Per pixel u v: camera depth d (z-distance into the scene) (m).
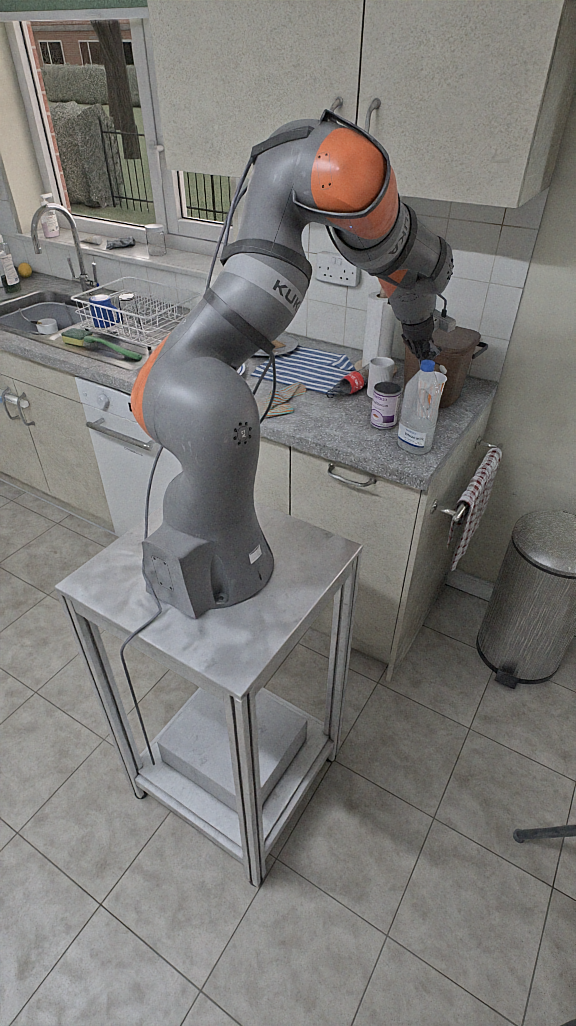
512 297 1.627
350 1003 1.314
